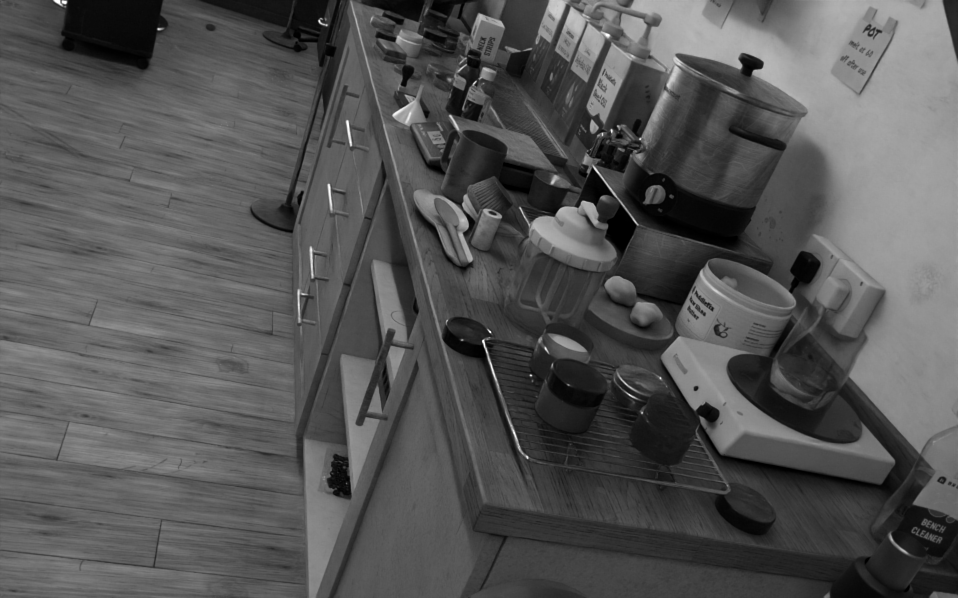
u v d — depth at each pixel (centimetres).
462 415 100.8
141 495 196.9
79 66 400.3
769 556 100.4
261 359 256.7
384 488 135.0
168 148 358.6
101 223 290.4
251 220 329.7
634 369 113.0
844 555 103.5
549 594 27.8
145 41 417.1
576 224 118.3
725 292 134.6
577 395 96.6
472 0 353.4
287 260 313.0
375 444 142.2
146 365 236.2
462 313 122.0
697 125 142.3
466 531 97.6
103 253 275.5
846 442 117.1
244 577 187.6
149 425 217.0
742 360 127.3
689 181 145.1
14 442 197.2
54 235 274.5
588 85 210.5
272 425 233.2
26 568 171.1
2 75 362.6
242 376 246.7
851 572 86.0
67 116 350.9
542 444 95.9
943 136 127.8
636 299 143.3
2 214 274.4
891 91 139.5
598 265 118.6
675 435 107.3
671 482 98.1
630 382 109.5
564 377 97.7
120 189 314.7
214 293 278.1
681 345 127.0
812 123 156.0
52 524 181.9
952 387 117.5
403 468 127.9
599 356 125.3
